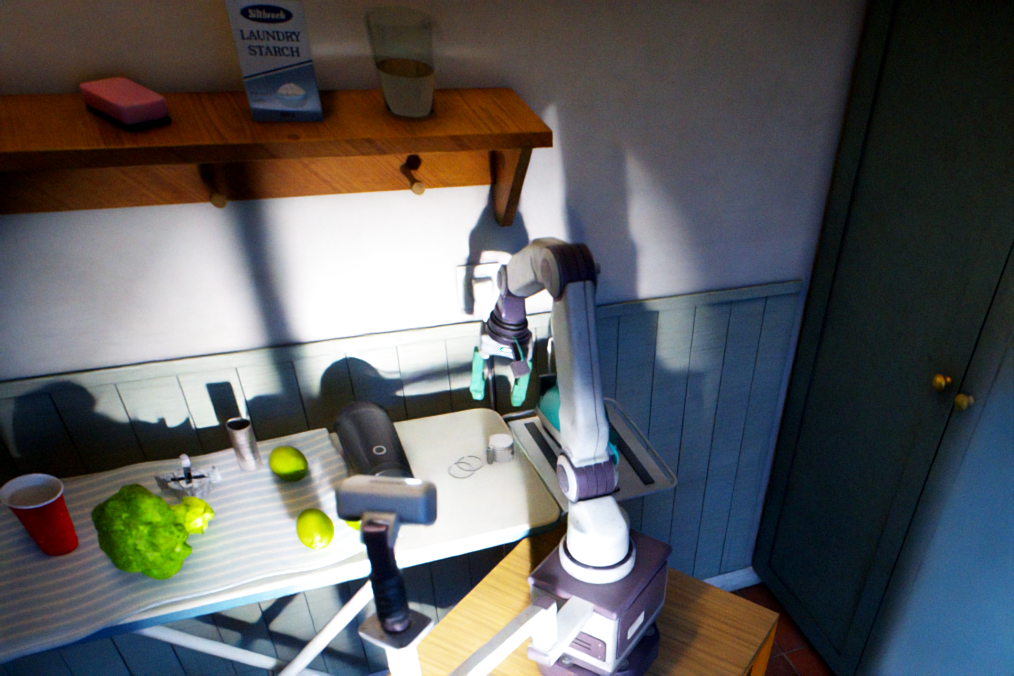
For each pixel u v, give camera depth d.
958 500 0.176
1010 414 0.159
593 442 1.348
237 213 1.476
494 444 1.701
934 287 1.823
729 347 2.183
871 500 2.214
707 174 1.842
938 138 1.701
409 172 1.517
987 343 1.736
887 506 2.166
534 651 1.345
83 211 1.373
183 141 1.225
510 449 1.713
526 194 1.688
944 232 1.757
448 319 1.784
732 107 1.768
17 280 1.392
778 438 2.508
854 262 2.009
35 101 1.236
